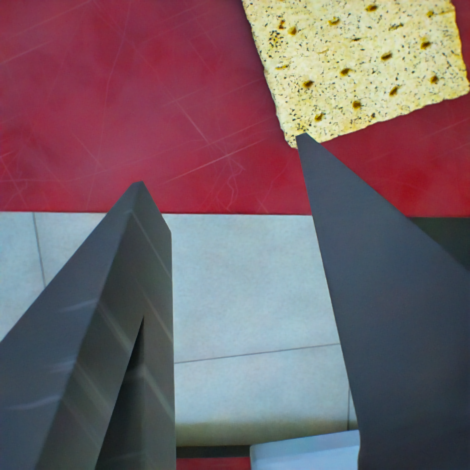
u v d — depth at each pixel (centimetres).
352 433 47.7
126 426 13.5
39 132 37.0
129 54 35.9
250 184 39.2
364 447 9.2
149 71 36.3
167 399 14.2
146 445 13.4
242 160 38.6
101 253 13.6
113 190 38.6
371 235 12.0
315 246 165.3
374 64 36.8
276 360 176.4
